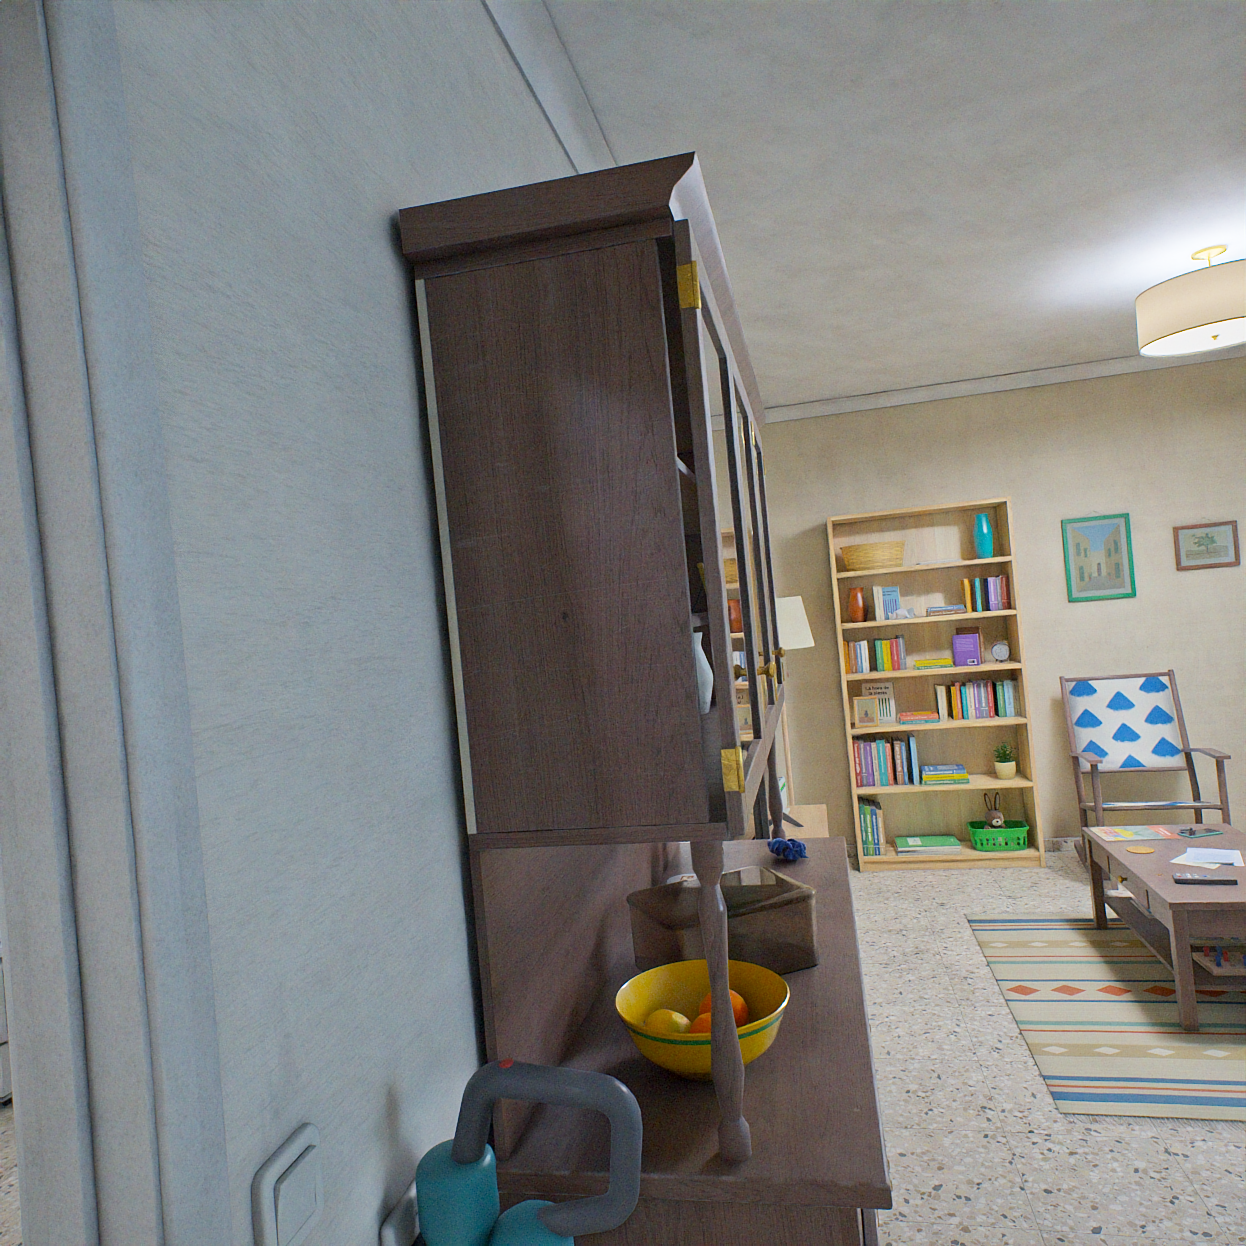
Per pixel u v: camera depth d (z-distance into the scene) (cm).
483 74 156.2
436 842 110.0
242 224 82.6
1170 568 503.1
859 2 180.5
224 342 78.2
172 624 66.7
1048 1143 254.2
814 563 541.6
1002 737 520.5
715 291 143.4
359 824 92.7
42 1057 62.8
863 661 519.8
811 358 437.3
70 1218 62.6
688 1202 111.2
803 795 546.1
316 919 83.8
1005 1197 233.9
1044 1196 233.2
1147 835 382.5
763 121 220.0
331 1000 85.1
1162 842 372.8
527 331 112.8
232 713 74.6
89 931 63.3
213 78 80.6
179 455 71.2
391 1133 94.0
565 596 112.6
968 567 522.0
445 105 136.6
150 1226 62.8
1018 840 497.6
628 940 188.7
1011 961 373.2
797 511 542.9
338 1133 84.6
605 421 111.0
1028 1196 233.7
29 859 62.7
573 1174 112.3
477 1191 90.6
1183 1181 235.3
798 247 299.1
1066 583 513.4
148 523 65.3
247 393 80.7
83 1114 62.9
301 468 88.1
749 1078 130.0
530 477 113.2
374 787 96.4
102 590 62.5
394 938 97.8
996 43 198.8
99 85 65.1
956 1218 227.7
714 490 110.3
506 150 165.3
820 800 544.1
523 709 114.1
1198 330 334.4
